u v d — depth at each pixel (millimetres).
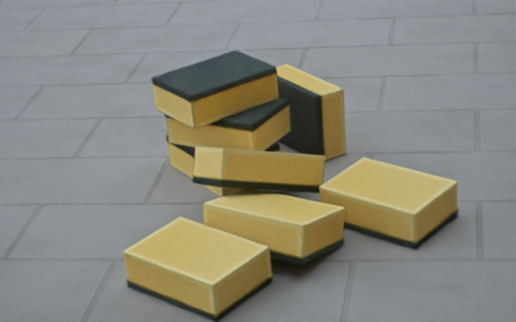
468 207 1047
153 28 1595
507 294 912
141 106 1340
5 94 1417
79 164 1210
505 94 1273
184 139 1140
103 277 995
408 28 1498
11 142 1280
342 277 958
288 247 954
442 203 1008
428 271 954
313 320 905
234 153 1016
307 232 950
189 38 1542
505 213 1031
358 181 1037
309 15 1583
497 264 954
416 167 1131
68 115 1336
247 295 940
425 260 971
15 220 1107
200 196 1117
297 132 1176
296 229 946
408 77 1345
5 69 1499
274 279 966
